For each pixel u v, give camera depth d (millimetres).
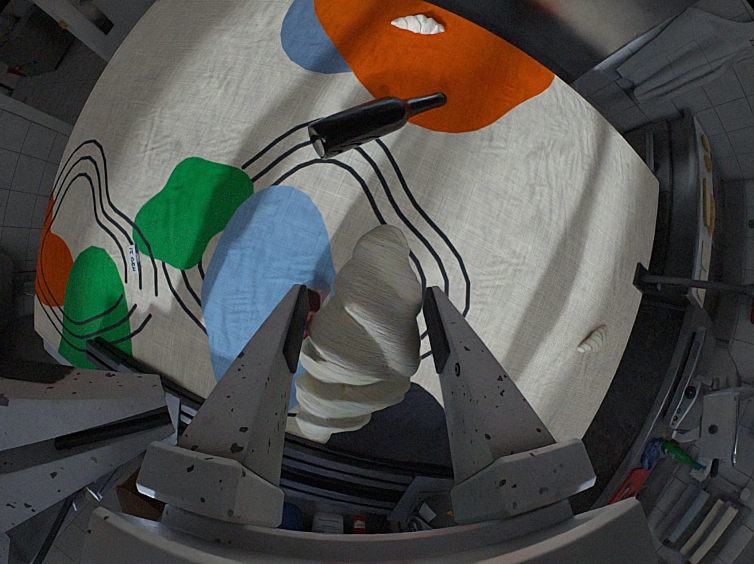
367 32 327
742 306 517
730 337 556
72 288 309
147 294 339
